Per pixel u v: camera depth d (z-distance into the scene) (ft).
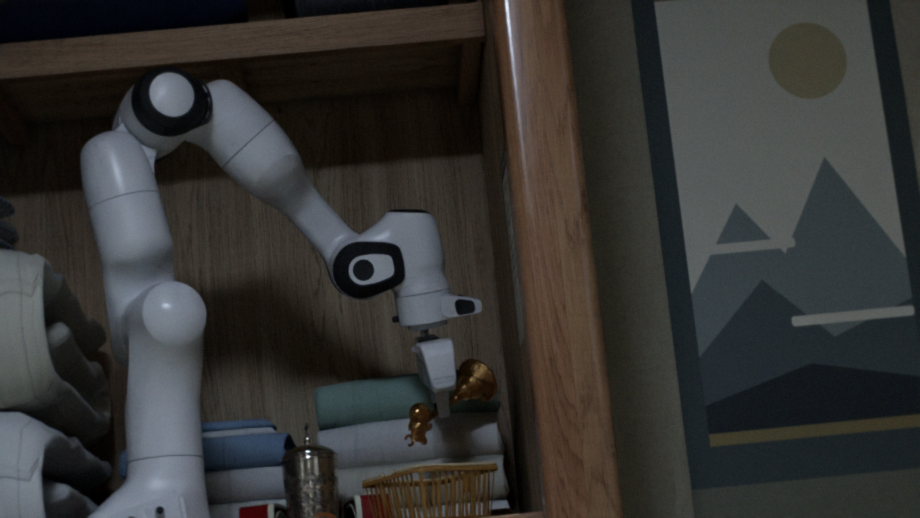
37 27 9.970
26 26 9.965
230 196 11.034
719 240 9.749
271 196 9.155
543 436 7.688
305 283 10.921
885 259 9.739
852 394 9.575
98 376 10.158
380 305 10.898
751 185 9.819
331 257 9.400
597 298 7.829
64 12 9.999
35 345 8.506
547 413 7.692
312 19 9.905
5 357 8.458
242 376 10.791
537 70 8.023
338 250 9.138
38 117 10.996
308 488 9.034
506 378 10.765
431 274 9.144
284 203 9.309
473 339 10.860
